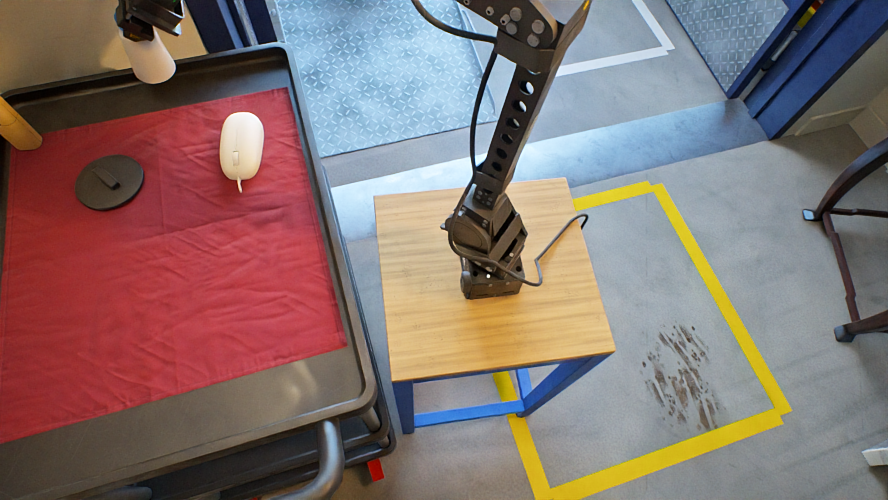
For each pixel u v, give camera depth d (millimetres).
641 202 1828
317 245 734
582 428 1474
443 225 748
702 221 1806
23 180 757
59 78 868
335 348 670
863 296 1709
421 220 903
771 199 1864
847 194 1893
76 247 713
